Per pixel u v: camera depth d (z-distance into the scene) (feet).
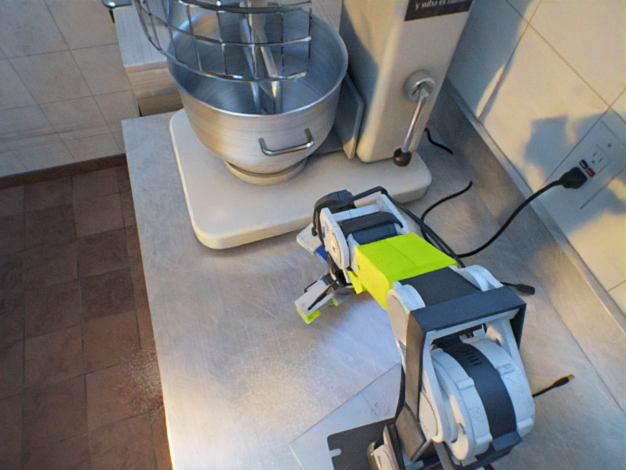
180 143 2.653
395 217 1.476
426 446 1.244
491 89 2.558
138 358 5.021
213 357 2.172
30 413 4.648
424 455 1.372
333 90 1.944
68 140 5.843
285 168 2.453
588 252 2.183
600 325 2.150
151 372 4.943
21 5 4.320
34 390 4.770
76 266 5.583
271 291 2.381
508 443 0.951
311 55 2.415
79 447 4.506
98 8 4.572
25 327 5.129
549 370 2.244
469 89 2.753
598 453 2.049
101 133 5.922
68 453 4.472
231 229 2.348
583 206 2.132
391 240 1.357
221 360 2.166
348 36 2.288
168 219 2.588
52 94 5.213
